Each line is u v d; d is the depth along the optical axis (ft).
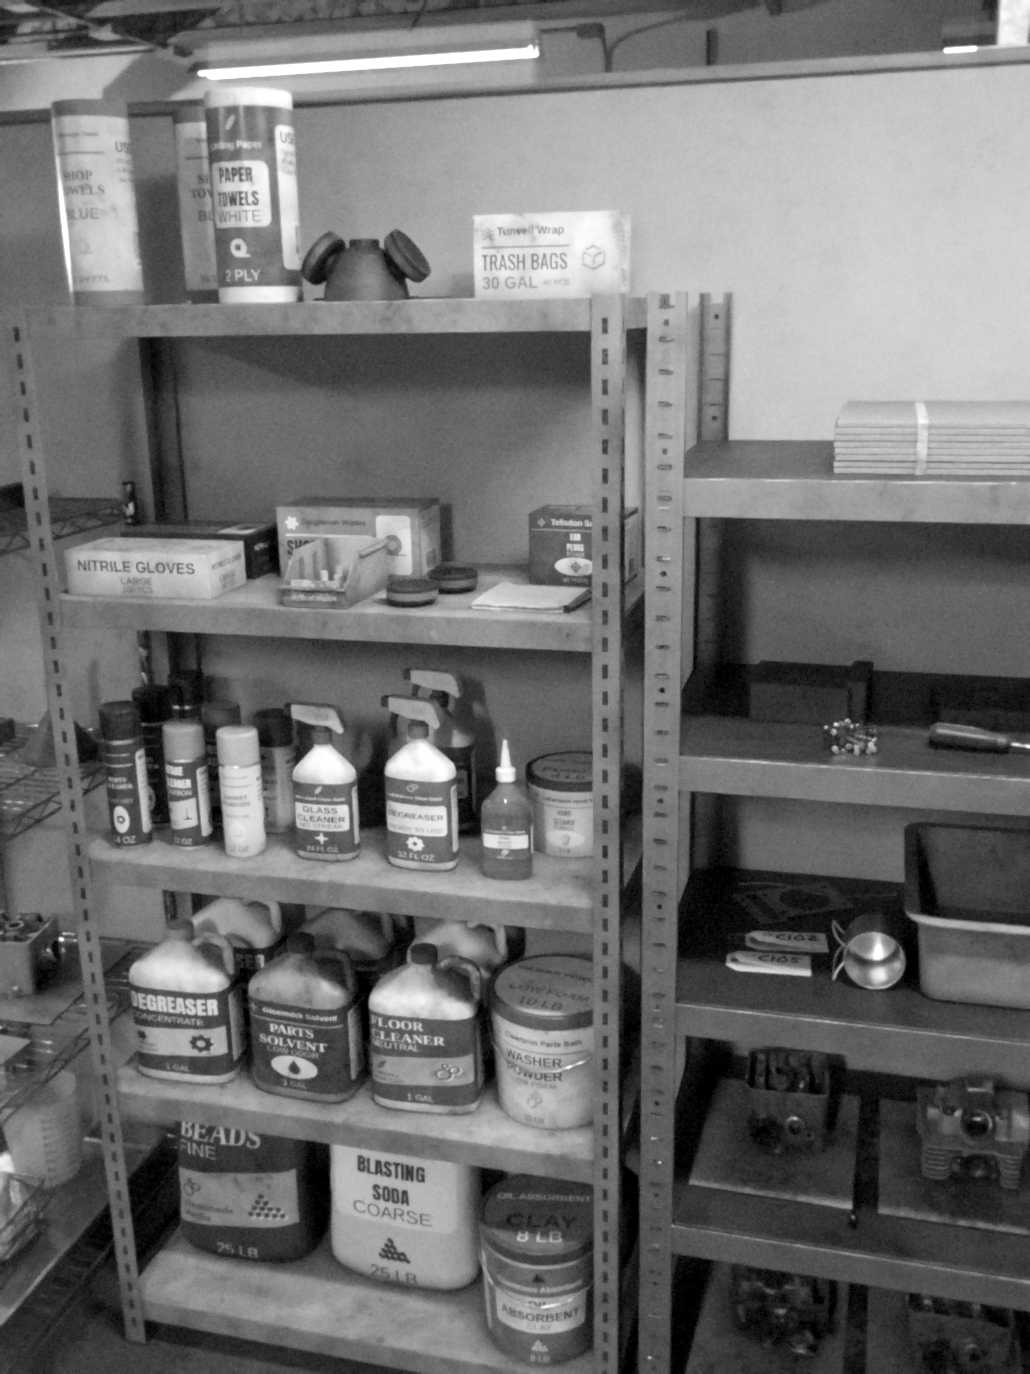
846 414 5.678
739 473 5.489
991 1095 6.740
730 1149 6.901
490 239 6.254
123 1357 7.816
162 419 7.653
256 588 6.814
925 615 6.915
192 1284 7.922
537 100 6.716
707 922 6.823
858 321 6.609
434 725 6.603
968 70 6.188
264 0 16.451
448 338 7.167
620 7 17.222
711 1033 6.037
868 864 7.363
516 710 7.656
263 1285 7.903
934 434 5.281
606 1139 6.671
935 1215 6.378
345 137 7.016
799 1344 7.041
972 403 6.133
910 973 6.270
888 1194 6.532
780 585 7.067
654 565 5.504
